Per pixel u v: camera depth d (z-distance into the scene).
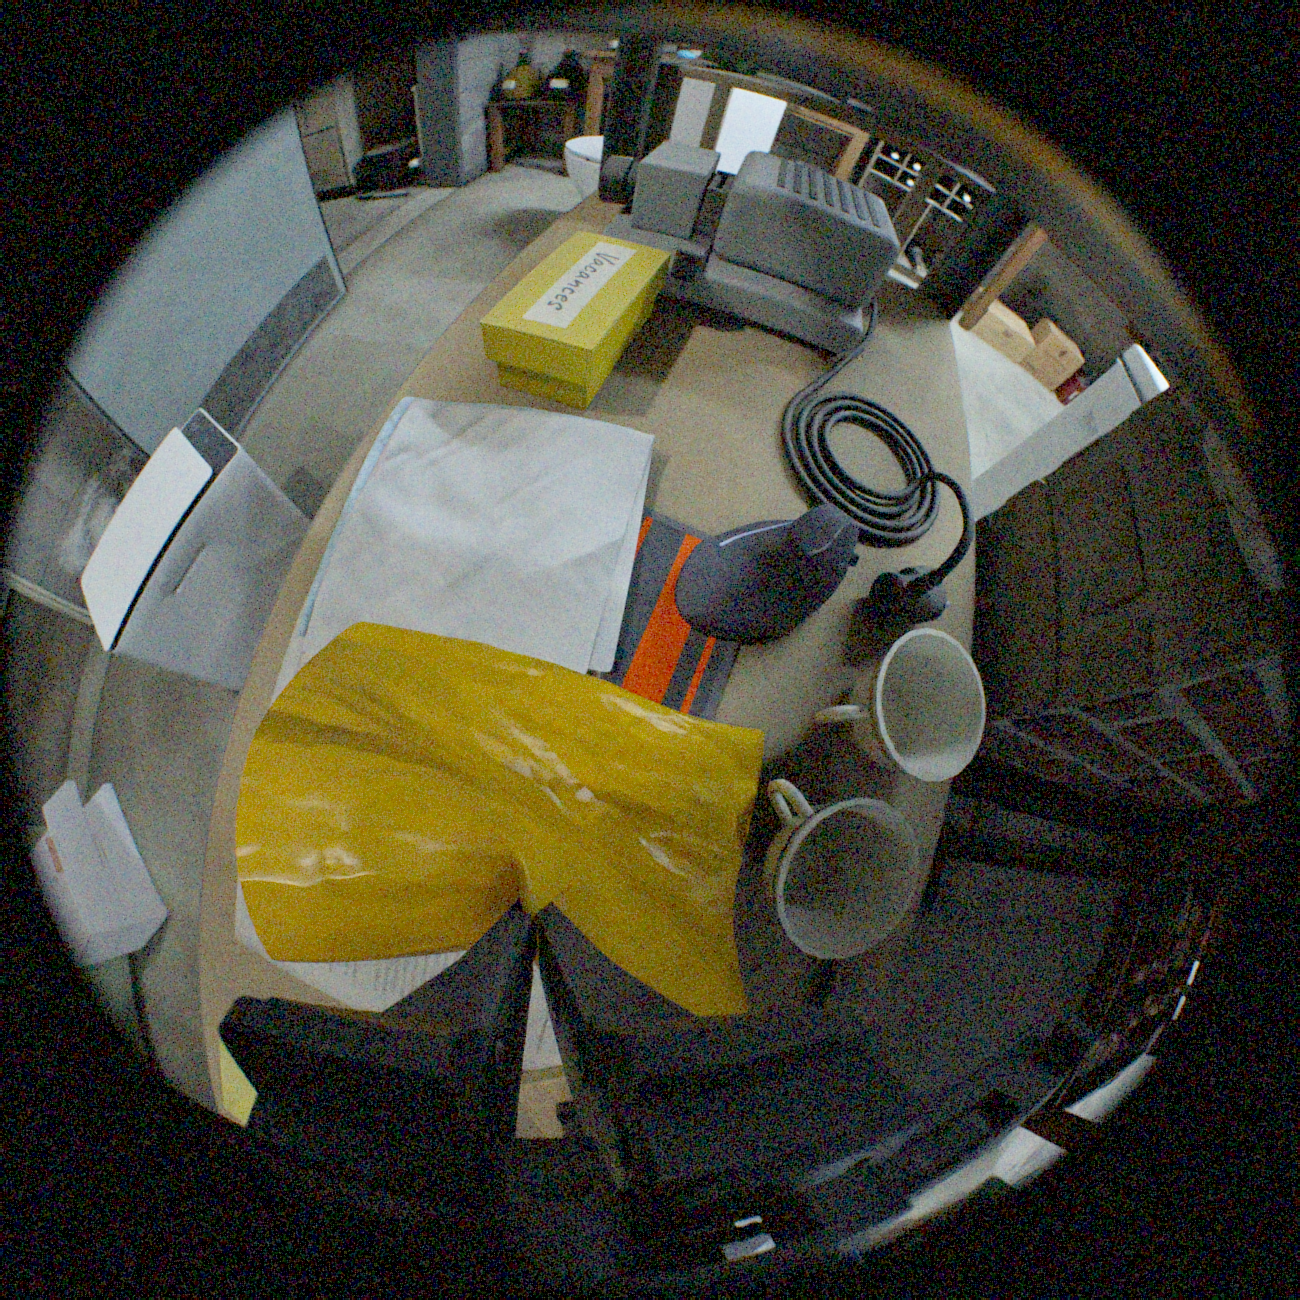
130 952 0.560
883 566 0.295
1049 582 0.249
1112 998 0.286
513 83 0.903
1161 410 0.136
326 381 1.070
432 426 0.253
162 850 0.712
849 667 0.275
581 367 0.245
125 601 0.435
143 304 0.375
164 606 0.524
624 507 0.259
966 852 0.321
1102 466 0.203
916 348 0.368
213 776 0.802
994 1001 0.292
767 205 0.228
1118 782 0.302
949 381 0.365
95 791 0.673
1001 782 0.443
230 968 0.173
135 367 0.463
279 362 1.022
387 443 0.242
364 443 0.264
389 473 0.239
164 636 0.549
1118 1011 0.272
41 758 0.593
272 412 1.025
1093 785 0.329
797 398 0.310
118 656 0.788
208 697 0.840
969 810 0.330
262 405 1.026
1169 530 0.141
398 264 1.221
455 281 1.218
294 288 0.899
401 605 0.232
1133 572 0.171
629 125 0.301
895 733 0.266
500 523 0.246
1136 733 0.192
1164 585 0.147
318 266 0.940
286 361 1.054
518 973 0.073
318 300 1.043
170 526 0.475
